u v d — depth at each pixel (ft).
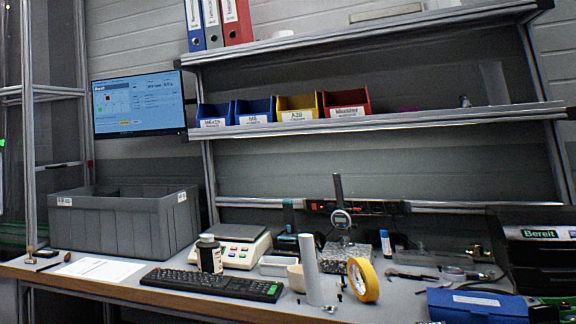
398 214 4.898
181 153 6.913
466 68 4.977
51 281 5.042
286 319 3.562
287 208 5.289
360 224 5.367
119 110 6.961
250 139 6.312
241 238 5.064
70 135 8.273
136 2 7.832
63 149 8.325
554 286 3.385
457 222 4.830
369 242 5.049
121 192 7.160
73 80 8.422
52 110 8.629
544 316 2.763
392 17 4.671
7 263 5.616
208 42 5.909
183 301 4.093
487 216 4.287
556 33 4.570
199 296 4.064
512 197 4.593
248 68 6.484
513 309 3.016
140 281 4.479
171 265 5.077
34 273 5.209
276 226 5.933
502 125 4.724
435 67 5.153
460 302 3.225
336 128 4.839
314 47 5.839
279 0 6.355
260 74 6.362
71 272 5.067
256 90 6.363
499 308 3.060
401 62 5.357
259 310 3.693
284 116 5.240
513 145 4.648
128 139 7.529
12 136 9.193
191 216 6.051
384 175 5.298
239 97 6.497
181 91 6.548
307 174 5.806
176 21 7.303
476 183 4.783
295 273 3.957
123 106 6.941
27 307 5.502
